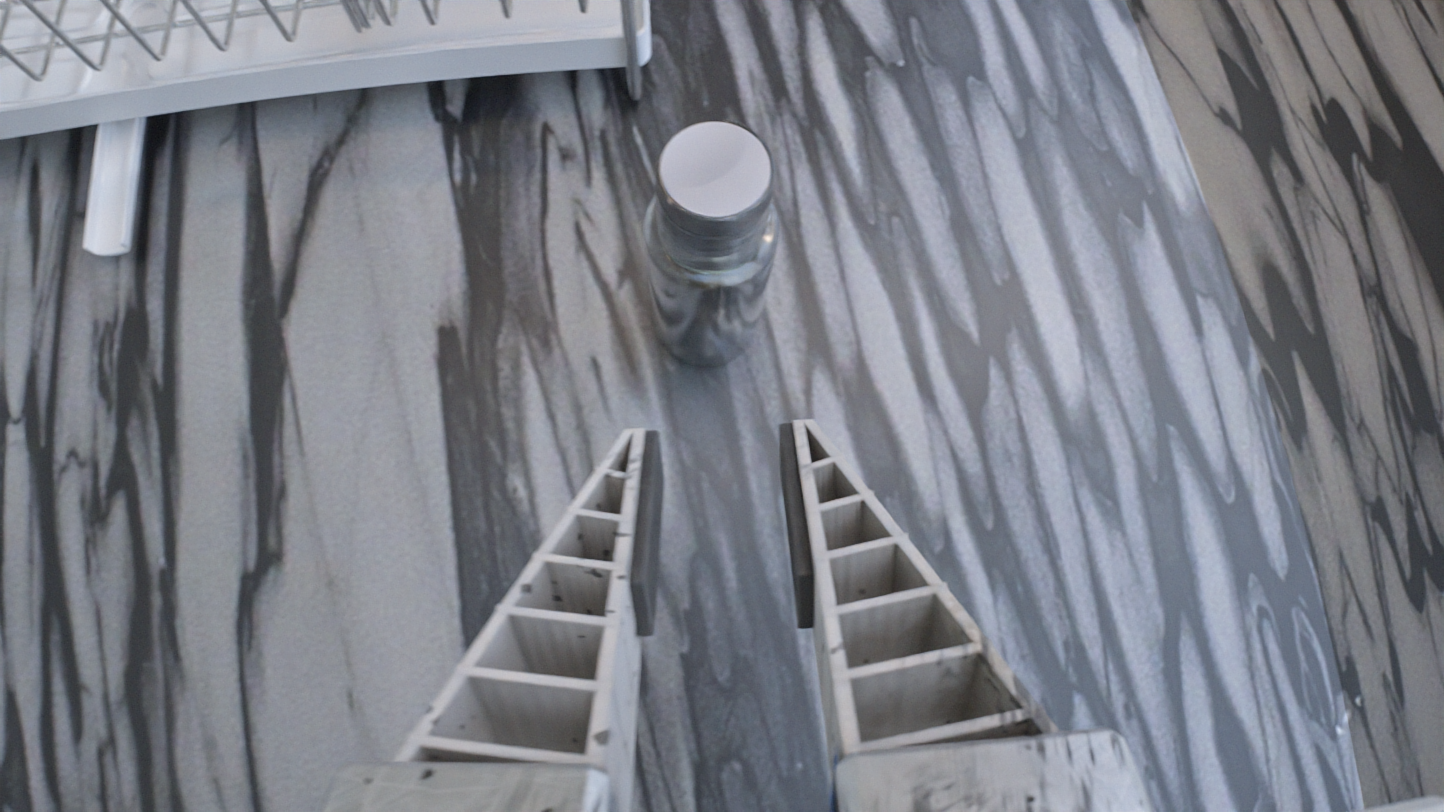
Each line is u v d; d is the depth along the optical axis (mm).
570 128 292
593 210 285
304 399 264
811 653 255
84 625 242
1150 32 318
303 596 250
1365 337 292
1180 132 307
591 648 91
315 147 285
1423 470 280
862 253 286
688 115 295
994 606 261
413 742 75
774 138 295
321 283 274
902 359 278
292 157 284
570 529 105
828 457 116
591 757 74
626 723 88
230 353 266
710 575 259
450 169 286
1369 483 278
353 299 273
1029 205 295
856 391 275
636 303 278
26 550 246
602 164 289
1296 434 280
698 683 251
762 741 248
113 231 266
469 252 279
